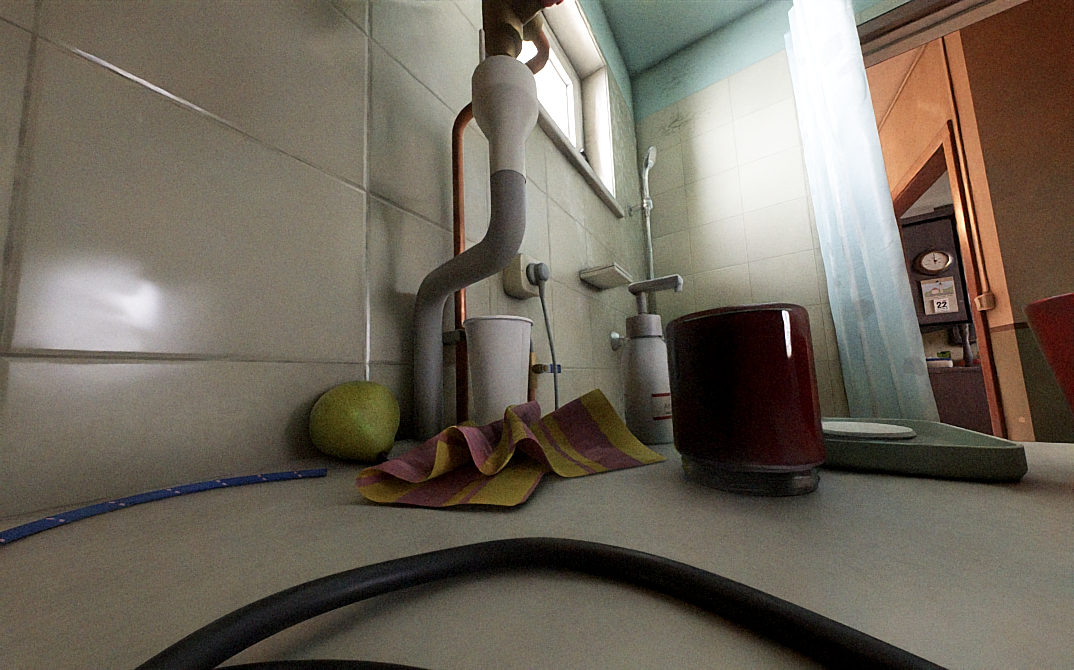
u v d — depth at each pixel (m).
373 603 0.089
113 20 0.219
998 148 1.335
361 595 0.082
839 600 0.082
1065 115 1.248
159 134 0.232
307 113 0.317
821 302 1.093
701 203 1.322
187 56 0.248
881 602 0.080
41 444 0.183
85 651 0.076
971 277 1.472
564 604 0.085
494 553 0.099
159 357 0.223
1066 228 1.233
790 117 1.171
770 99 1.208
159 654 0.055
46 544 0.136
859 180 0.782
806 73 1.021
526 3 0.272
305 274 0.303
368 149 0.367
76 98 0.204
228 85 0.267
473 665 0.068
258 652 0.074
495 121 0.265
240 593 0.096
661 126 1.431
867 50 1.094
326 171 0.327
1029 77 1.301
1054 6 1.277
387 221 0.380
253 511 0.163
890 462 0.174
